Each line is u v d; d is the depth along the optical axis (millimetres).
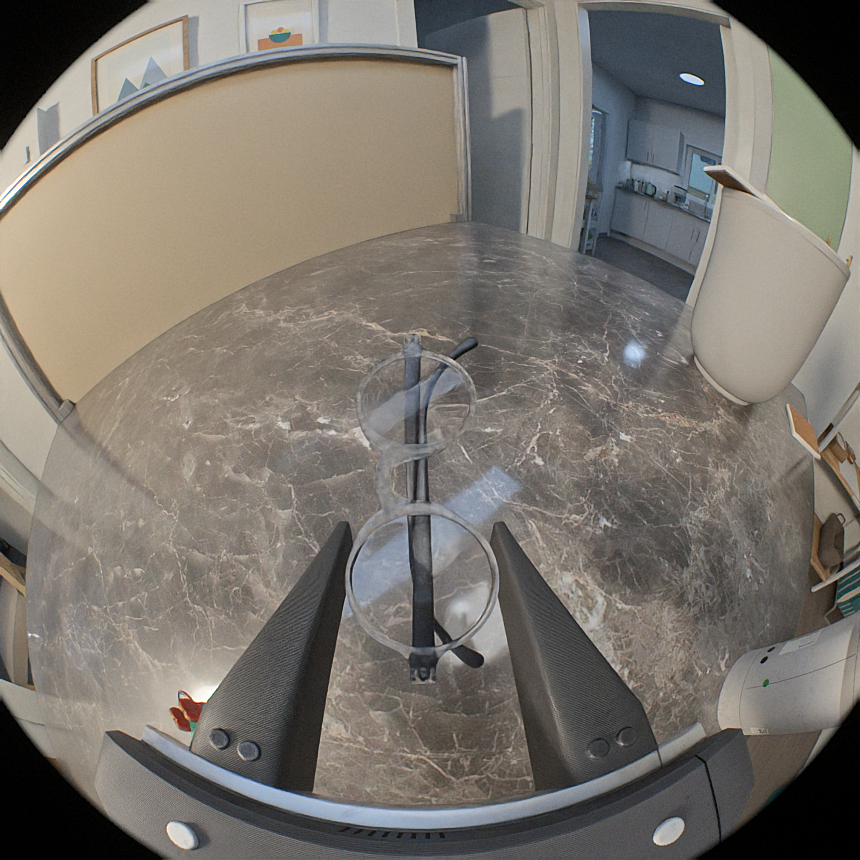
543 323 455
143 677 125
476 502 264
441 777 109
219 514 260
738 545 189
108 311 443
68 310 335
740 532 197
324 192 672
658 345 417
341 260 736
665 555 206
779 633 103
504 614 74
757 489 223
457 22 633
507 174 1265
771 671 60
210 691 140
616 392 345
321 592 65
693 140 1671
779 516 190
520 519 249
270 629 51
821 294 106
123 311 480
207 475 293
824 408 372
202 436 335
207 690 140
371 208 794
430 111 627
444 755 123
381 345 431
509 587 73
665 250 2972
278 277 713
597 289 557
